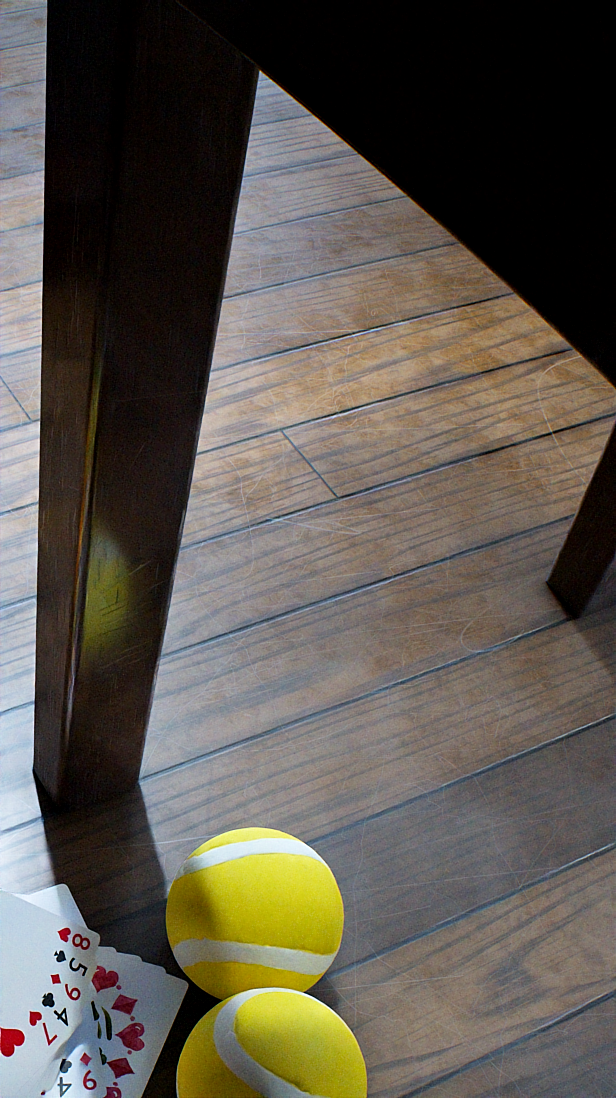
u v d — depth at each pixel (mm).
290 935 466
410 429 695
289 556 643
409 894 542
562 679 603
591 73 152
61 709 502
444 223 191
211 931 471
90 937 508
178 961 493
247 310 749
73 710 499
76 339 363
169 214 322
